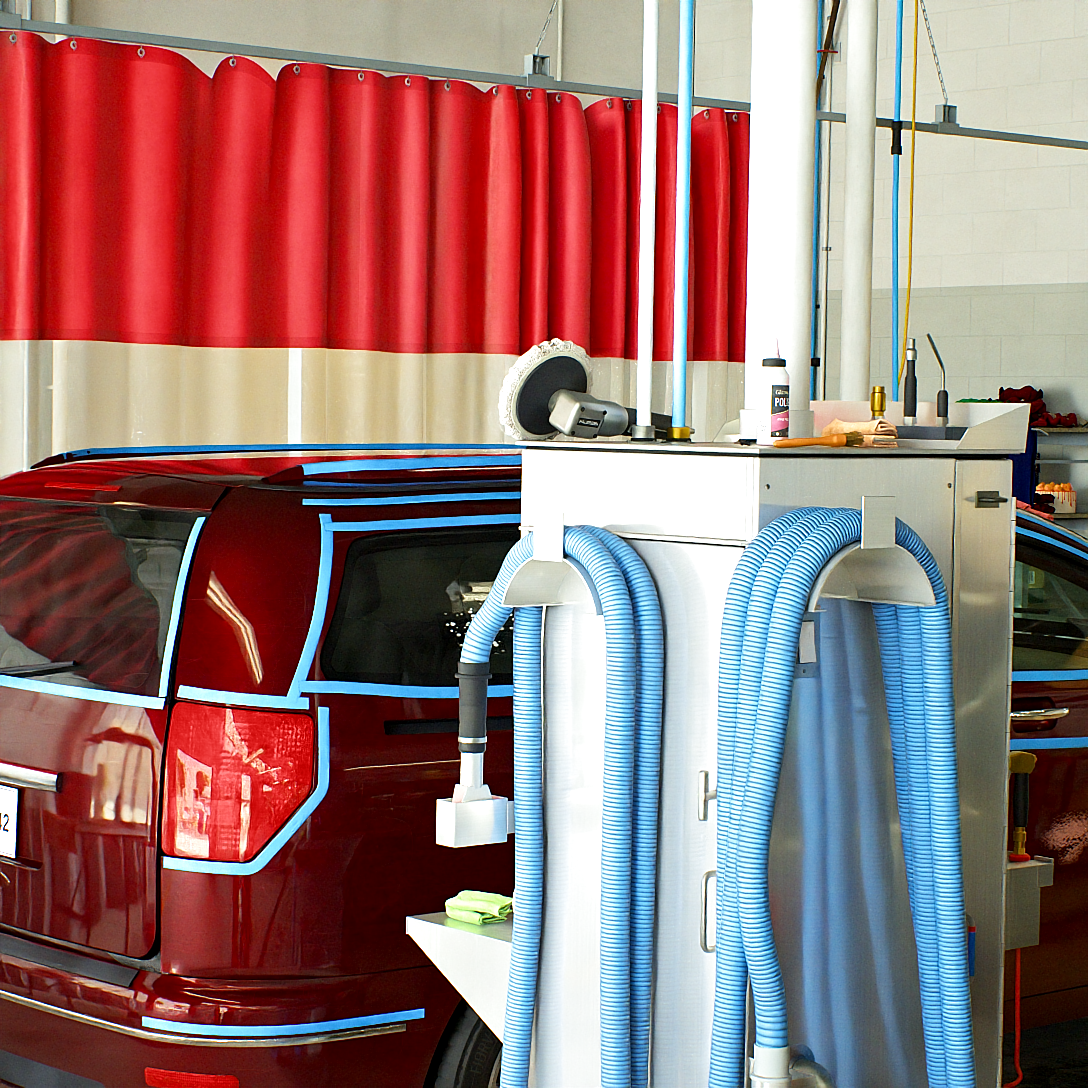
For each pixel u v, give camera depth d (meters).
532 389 4.696
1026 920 4.784
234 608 5.732
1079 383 13.346
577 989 4.670
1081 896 7.130
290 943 5.609
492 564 6.603
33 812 6.030
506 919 5.042
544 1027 4.739
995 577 4.684
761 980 4.158
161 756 5.672
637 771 4.466
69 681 5.945
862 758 4.498
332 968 5.651
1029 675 6.978
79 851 5.843
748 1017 4.362
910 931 4.593
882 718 4.524
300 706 5.648
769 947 4.151
